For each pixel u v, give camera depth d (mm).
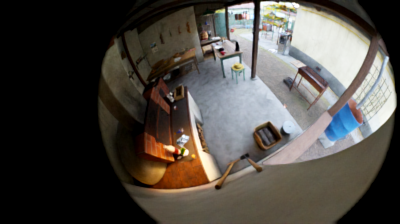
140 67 1590
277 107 2253
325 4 319
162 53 2325
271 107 2253
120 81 235
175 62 2302
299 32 2948
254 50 2090
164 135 829
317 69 3059
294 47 3641
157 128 733
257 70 3160
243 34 6377
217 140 1763
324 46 2281
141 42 1336
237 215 60
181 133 1027
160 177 566
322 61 2678
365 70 312
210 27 4709
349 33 1030
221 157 1560
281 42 3666
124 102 296
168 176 636
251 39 5451
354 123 779
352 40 1070
